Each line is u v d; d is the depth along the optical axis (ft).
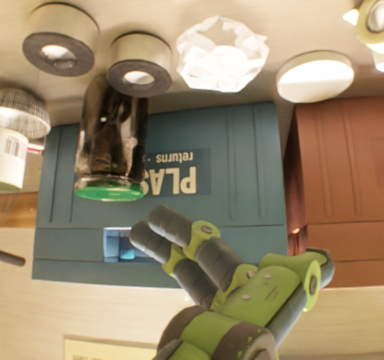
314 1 0.753
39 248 1.411
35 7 0.747
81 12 0.771
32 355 2.487
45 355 2.461
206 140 1.354
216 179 1.301
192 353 0.172
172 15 0.823
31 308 2.598
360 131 1.221
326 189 1.196
